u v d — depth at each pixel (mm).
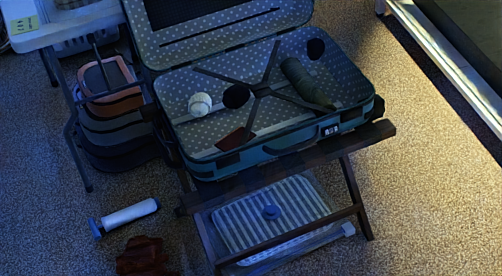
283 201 2180
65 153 2452
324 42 1897
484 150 2307
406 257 2024
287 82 1858
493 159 2275
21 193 2328
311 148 1705
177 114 1808
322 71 1890
